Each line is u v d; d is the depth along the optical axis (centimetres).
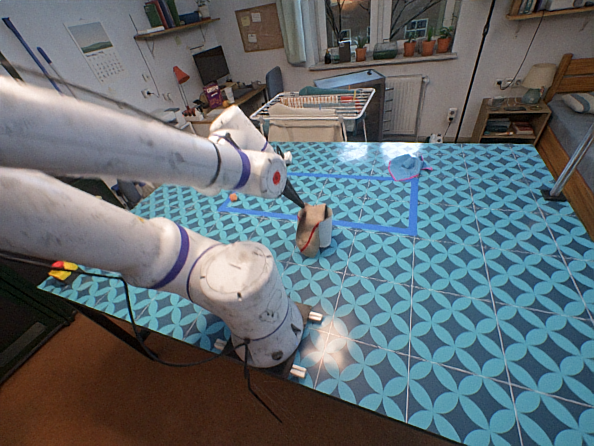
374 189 115.2
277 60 304.6
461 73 247.7
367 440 113.1
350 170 130.1
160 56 253.1
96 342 169.9
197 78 297.9
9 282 151.2
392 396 57.4
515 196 98.4
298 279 85.0
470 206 98.1
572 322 63.0
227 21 296.4
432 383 58.1
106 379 150.7
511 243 82.8
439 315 69.2
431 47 238.6
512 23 213.2
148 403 137.6
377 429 115.3
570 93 228.3
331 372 62.9
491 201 98.3
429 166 120.1
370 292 77.4
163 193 141.8
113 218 43.3
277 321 57.5
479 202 98.9
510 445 48.9
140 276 50.6
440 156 127.1
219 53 296.1
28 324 162.3
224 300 46.9
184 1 268.0
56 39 181.2
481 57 234.6
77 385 150.6
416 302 72.9
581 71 213.0
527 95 224.3
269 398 130.8
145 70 241.6
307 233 87.0
